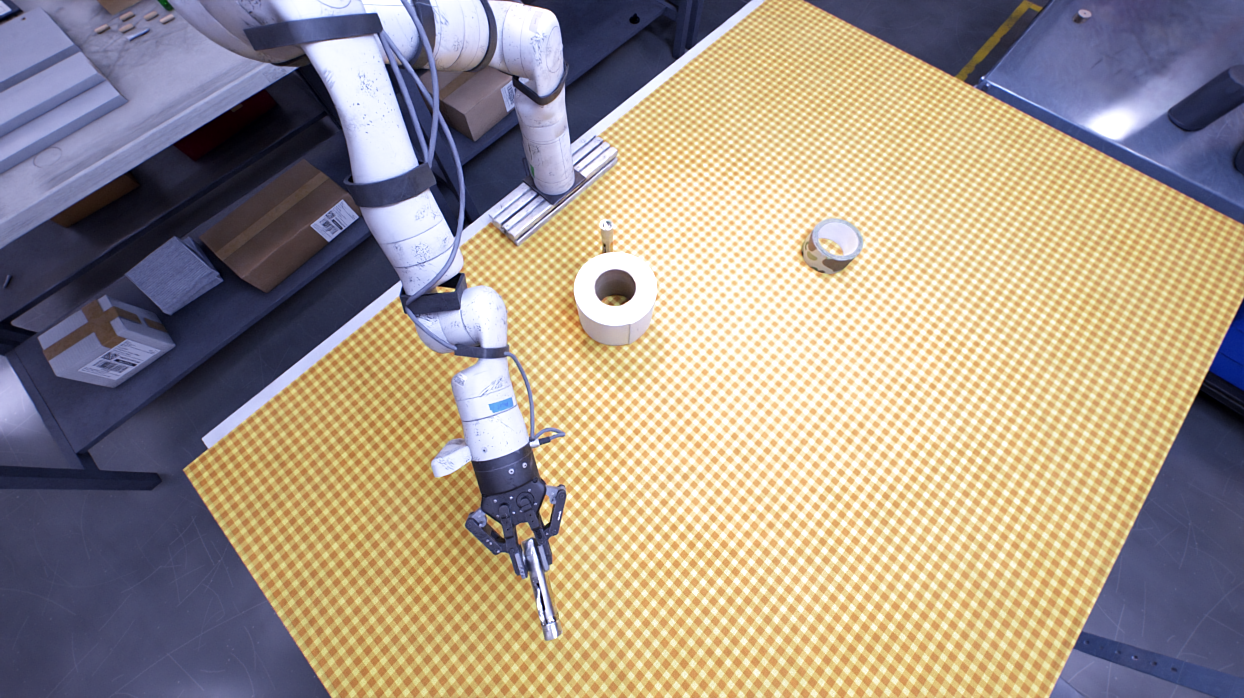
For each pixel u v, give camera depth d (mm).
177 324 1407
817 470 722
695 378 784
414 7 399
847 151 969
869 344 802
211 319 1411
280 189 1462
